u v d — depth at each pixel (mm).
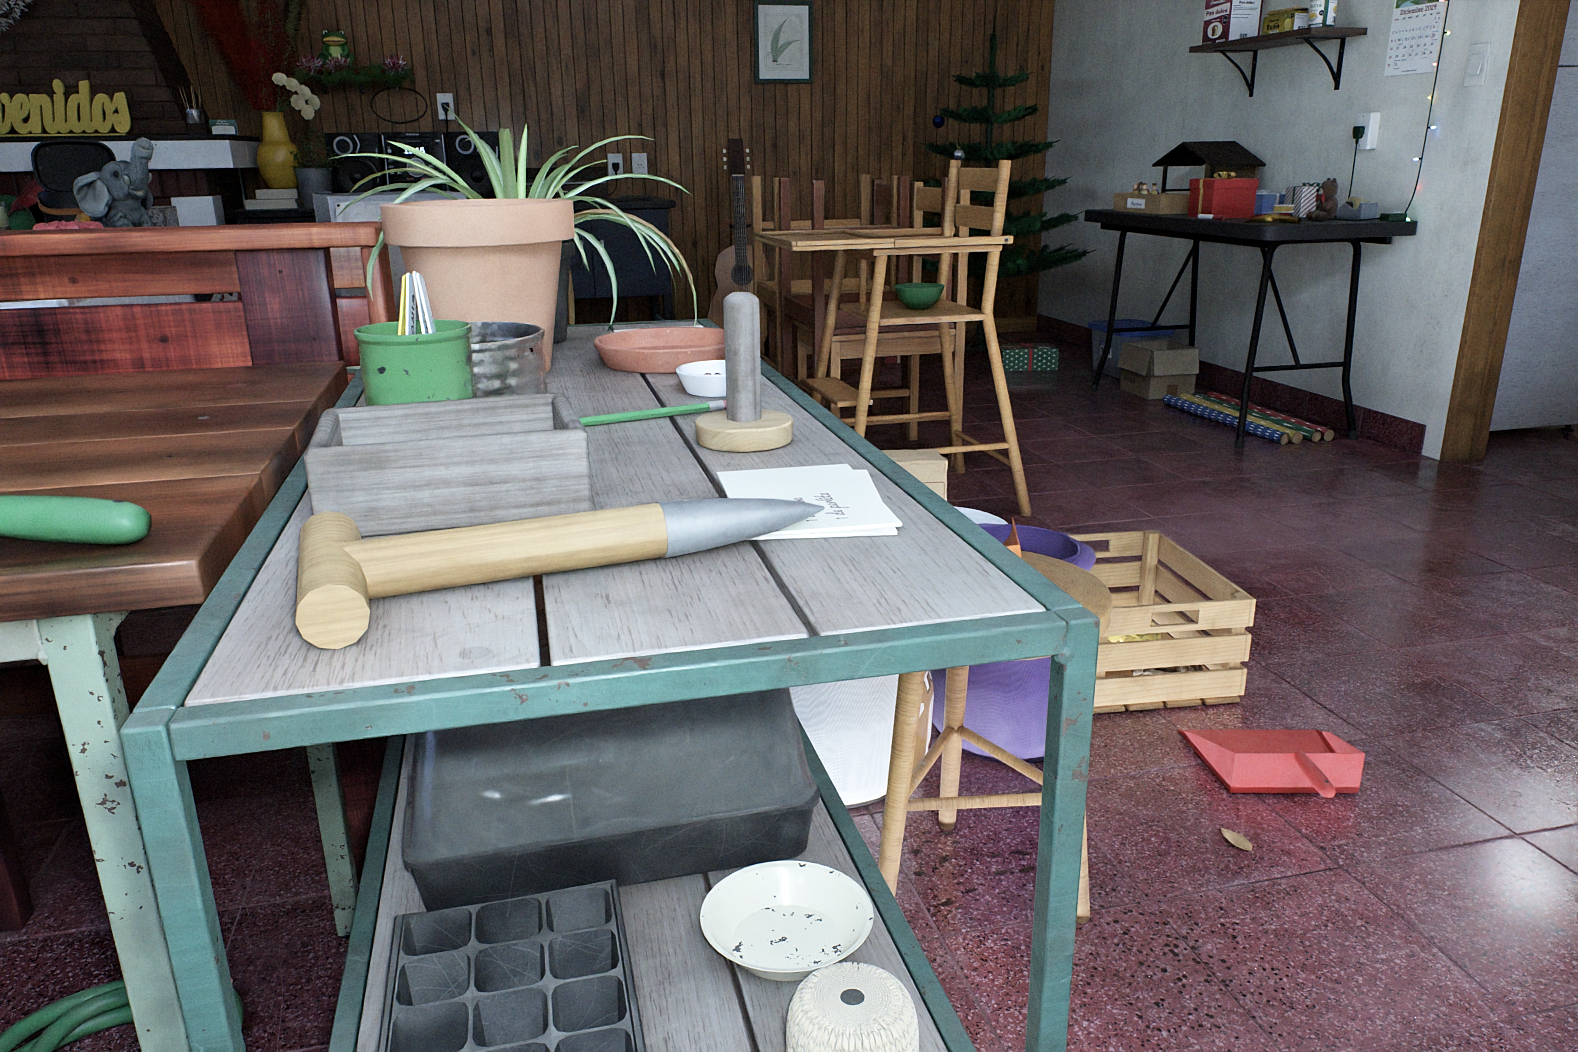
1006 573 548
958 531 607
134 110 4630
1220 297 4724
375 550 512
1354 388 4012
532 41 5354
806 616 504
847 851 899
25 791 1850
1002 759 1552
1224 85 4575
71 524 686
